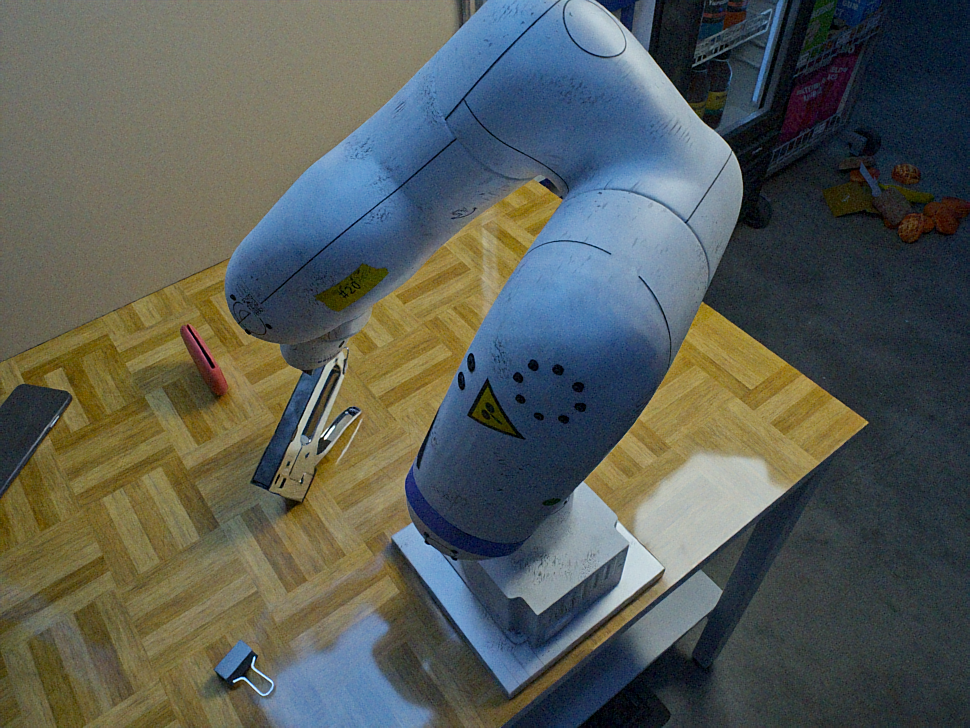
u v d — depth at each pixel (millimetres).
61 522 779
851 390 1807
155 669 678
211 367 903
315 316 441
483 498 384
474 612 690
